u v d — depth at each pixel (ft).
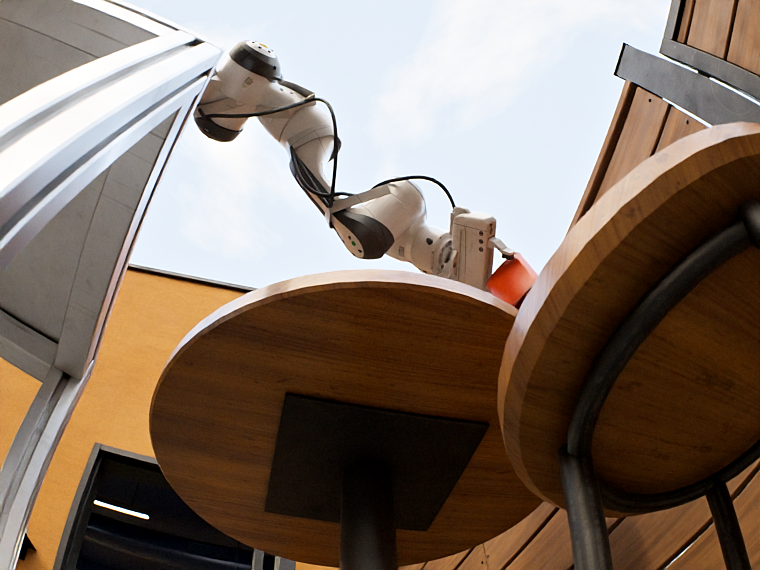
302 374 2.122
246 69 2.971
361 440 2.312
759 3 1.674
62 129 0.535
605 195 0.785
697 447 1.050
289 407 2.190
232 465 2.453
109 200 1.270
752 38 1.806
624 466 1.057
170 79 0.860
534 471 1.040
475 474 2.520
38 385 8.362
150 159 1.215
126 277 11.815
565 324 0.826
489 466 2.488
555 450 1.004
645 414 0.961
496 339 2.041
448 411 2.257
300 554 2.955
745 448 1.092
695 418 0.986
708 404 0.964
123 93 0.699
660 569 1.963
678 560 1.832
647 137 2.845
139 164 1.221
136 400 8.898
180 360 2.077
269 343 2.032
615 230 0.745
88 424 8.091
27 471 1.244
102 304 1.454
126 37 1.036
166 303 11.423
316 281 1.930
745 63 1.914
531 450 1.000
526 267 2.811
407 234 3.313
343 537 2.099
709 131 0.703
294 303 1.931
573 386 0.904
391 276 1.937
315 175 3.147
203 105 3.058
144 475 8.083
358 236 3.026
